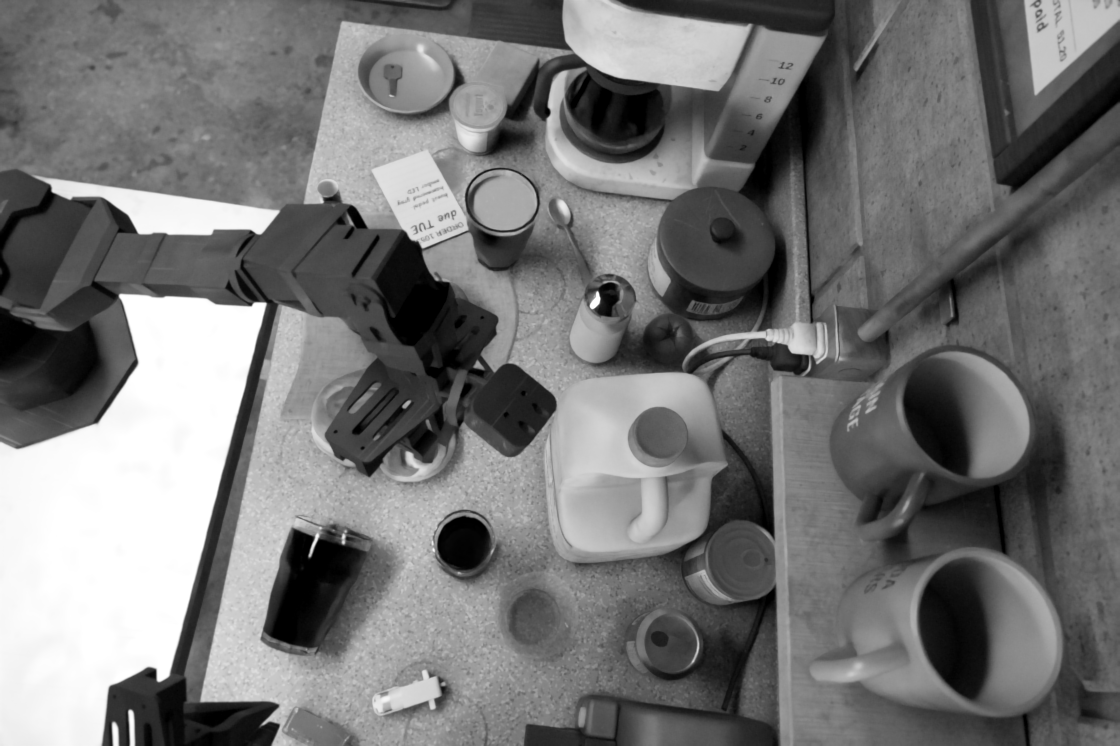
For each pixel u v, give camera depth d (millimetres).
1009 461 451
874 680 456
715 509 897
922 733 477
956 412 511
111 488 897
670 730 694
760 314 982
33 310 572
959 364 474
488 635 825
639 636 761
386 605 823
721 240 892
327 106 1020
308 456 866
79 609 851
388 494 862
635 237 1006
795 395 543
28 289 581
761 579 770
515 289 962
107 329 949
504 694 807
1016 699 405
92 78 2017
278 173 1985
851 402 525
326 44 2133
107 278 565
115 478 901
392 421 578
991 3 571
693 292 911
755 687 837
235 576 816
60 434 907
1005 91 544
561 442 709
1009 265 560
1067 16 492
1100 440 454
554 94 1018
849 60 883
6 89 1978
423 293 539
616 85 884
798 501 518
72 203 607
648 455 644
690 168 1003
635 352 952
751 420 939
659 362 951
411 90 1038
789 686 478
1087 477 461
